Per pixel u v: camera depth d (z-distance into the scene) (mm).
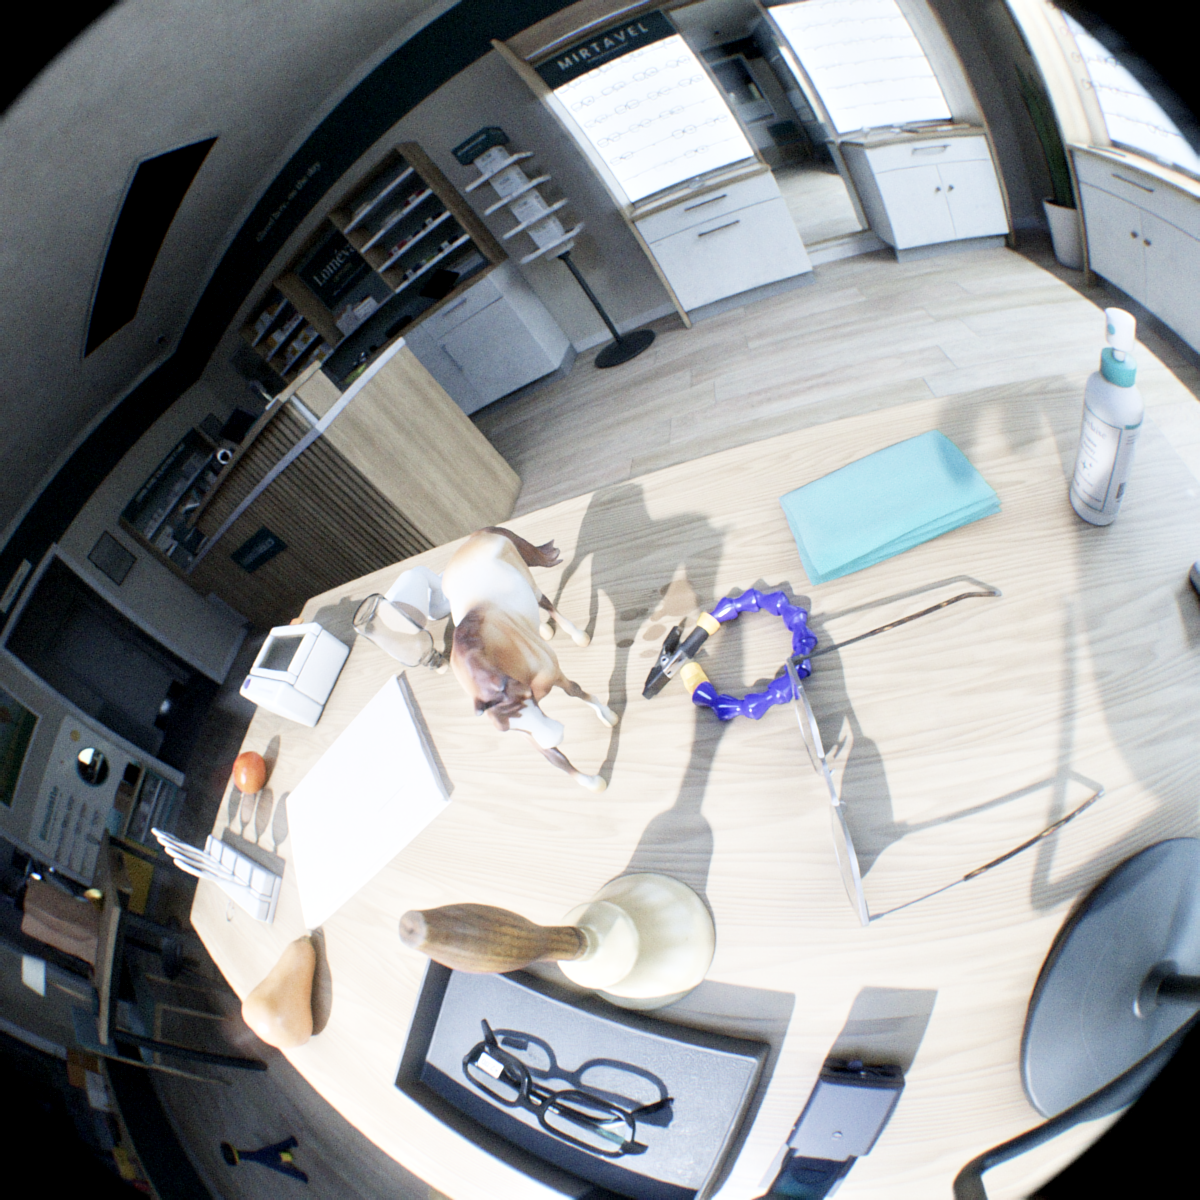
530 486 2216
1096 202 533
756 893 195
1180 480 125
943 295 1448
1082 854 103
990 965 104
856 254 2065
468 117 1749
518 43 1202
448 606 493
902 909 150
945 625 217
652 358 2413
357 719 459
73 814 1883
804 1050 127
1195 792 63
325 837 375
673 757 270
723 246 1996
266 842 441
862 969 142
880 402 1329
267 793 502
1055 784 133
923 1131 60
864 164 1418
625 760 286
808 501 304
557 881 256
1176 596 113
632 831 254
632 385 2321
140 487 3011
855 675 236
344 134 1768
